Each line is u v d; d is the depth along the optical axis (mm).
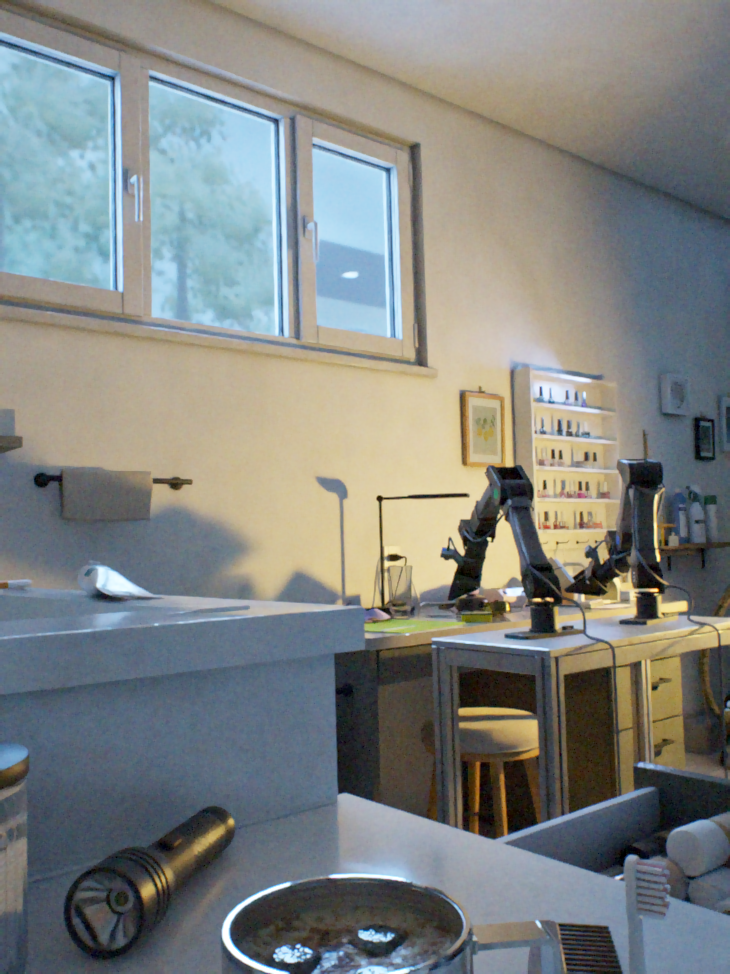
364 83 3013
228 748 644
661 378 4067
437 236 3194
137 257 2459
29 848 550
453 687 1966
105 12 2418
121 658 580
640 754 2437
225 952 268
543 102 3304
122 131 2454
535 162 3583
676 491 3990
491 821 2995
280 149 2851
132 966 433
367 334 2982
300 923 312
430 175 3190
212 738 636
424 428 3093
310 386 2786
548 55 2984
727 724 3095
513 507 2093
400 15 2735
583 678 2714
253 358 2656
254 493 2629
